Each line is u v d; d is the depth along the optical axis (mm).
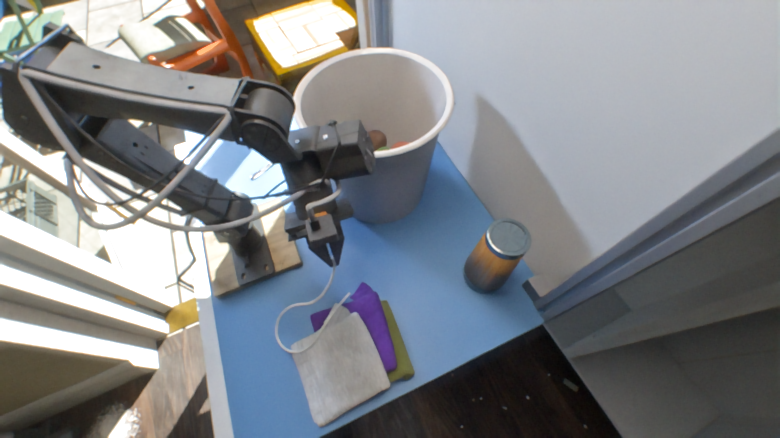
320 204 376
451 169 786
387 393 546
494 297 622
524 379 1251
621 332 899
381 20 840
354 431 1186
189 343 1368
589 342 1049
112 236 1368
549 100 443
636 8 305
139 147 428
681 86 295
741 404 1015
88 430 1220
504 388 1238
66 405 1229
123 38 1731
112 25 2715
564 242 523
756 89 250
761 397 951
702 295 776
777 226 768
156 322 1336
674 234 321
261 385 559
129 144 416
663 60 301
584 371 1170
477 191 734
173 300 1468
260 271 640
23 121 345
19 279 848
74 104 331
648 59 312
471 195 745
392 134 763
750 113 258
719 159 289
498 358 1293
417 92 637
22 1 2598
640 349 1200
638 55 319
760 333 889
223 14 2739
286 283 653
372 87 666
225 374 571
